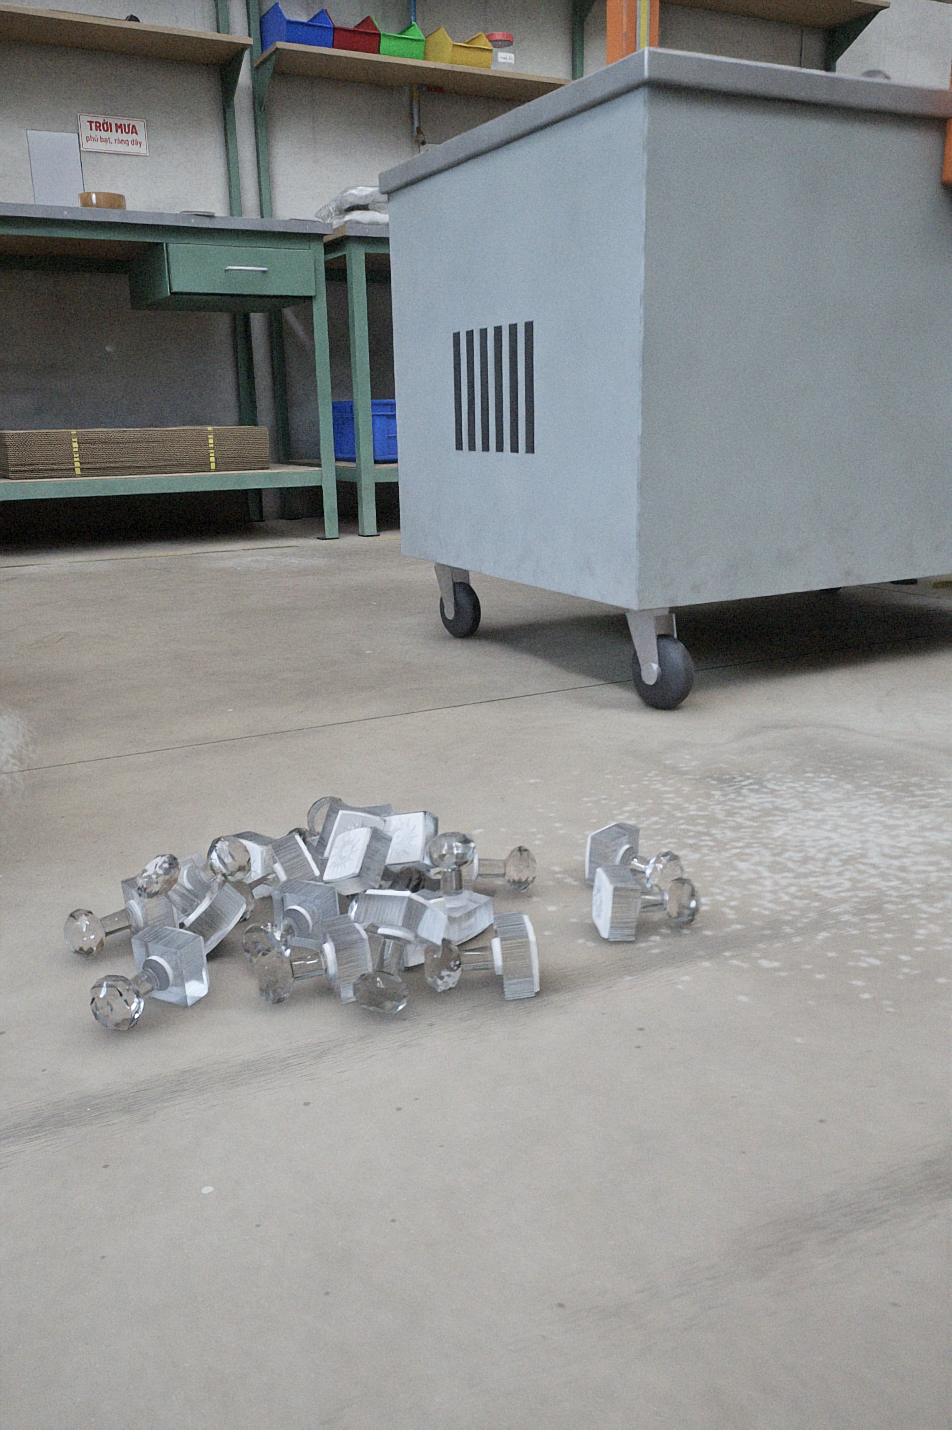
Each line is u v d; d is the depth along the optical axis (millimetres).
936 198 1394
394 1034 687
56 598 2367
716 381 1303
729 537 1359
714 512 1341
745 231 1277
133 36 3358
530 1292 485
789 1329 464
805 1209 532
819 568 1436
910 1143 577
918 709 1386
